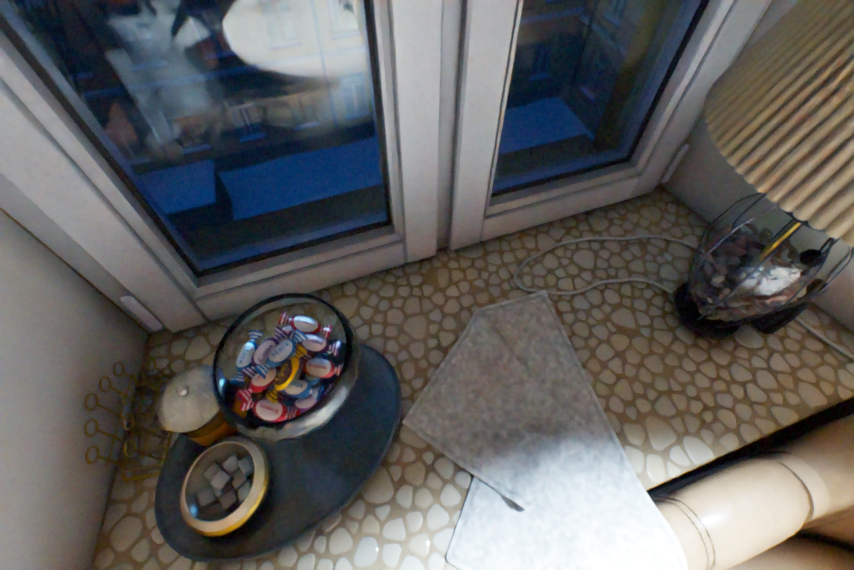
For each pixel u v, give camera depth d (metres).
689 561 0.443
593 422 0.537
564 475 0.486
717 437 0.532
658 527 0.453
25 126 0.342
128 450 0.514
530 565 0.439
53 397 0.433
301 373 0.467
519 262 0.693
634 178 0.721
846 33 0.305
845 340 0.613
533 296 0.646
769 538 0.464
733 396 0.563
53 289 0.453
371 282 0.667
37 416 0.412
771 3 0.553
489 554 0.453
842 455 0.499
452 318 0.631
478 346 0.585
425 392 0.559
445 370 0.577
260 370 0.421
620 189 0.731
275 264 0.590
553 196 0.688
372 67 0.436
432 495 0.492
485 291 0.660
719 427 0.538
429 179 0.549
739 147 0.374
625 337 0.612
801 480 0.486
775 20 0.556
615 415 0.546
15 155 0.356
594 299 0.650
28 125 0.342
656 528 0.452
